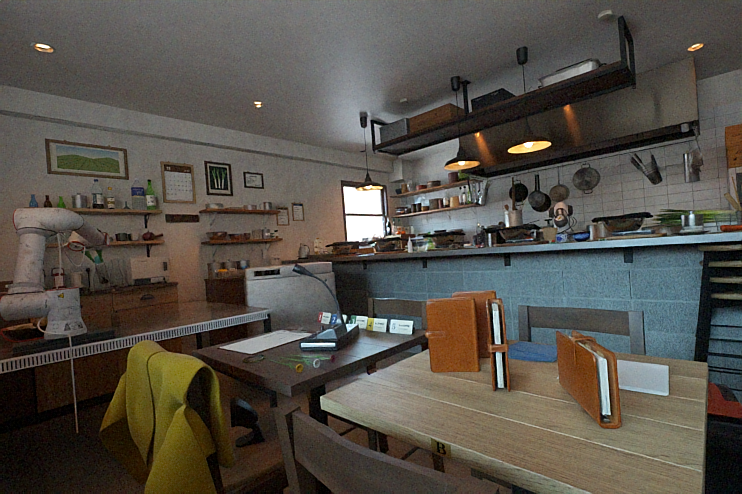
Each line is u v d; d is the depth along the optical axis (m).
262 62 2.693
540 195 4.631
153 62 2.583
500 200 5.118
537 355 0.982
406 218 6.276
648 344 2.307
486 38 2.601
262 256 4.338
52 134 3.017
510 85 3.427
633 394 0.734
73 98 3.028
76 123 3.077
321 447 0.515
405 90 3.361
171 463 0.788
